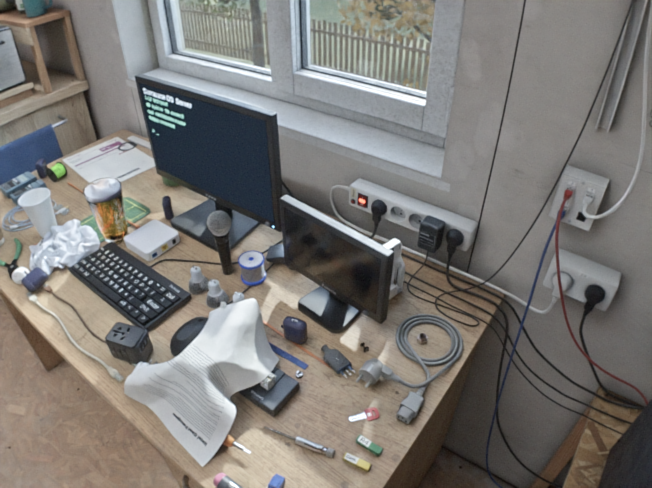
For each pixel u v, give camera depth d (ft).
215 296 3.121
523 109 2.574
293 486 2.208
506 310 3.399
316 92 3.870
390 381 2.687
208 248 3.650
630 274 2.650
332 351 2.805
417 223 3.397
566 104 2.407
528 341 3.415
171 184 4.334
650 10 1.832
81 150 5.009
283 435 2.404
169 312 3.079
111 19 4.514
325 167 3.785
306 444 2.341
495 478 4.539
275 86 4.211
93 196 3.356
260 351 2.681
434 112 3.309
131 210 4.057
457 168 3.049
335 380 2.700
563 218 2.634
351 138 3.645
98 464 4.675
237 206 3.546
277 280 3.363
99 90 5.394
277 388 2.570
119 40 4.616
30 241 3.743
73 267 3.381
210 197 3.714
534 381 3.578
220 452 2.349
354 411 2.538
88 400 5.302
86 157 4.870
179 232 3.814
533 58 2.390
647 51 1.918
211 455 2.305
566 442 3.482
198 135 3.379
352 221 3.919
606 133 2.348
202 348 2.432
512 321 3.416
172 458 2.316
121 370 2.748
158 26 4.758
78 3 4.737
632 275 2.644
